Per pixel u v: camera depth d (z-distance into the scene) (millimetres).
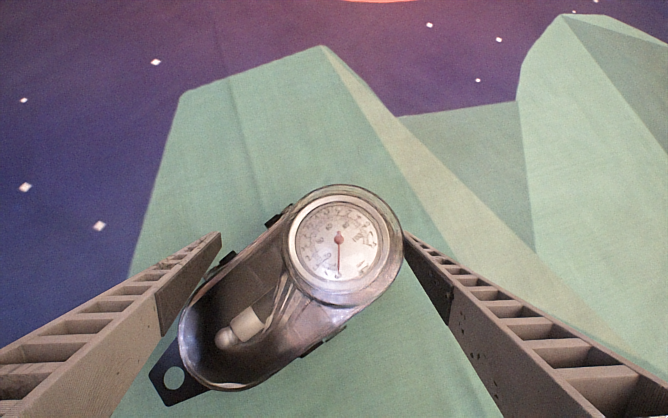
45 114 179
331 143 195
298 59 215
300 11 231
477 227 188
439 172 198
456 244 182
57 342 66
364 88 213
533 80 235
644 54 261
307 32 225
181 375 144
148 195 170
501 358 74
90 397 63
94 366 64
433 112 214
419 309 167
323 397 147
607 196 207
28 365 59
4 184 163
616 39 264
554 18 263
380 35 232
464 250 181
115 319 74
